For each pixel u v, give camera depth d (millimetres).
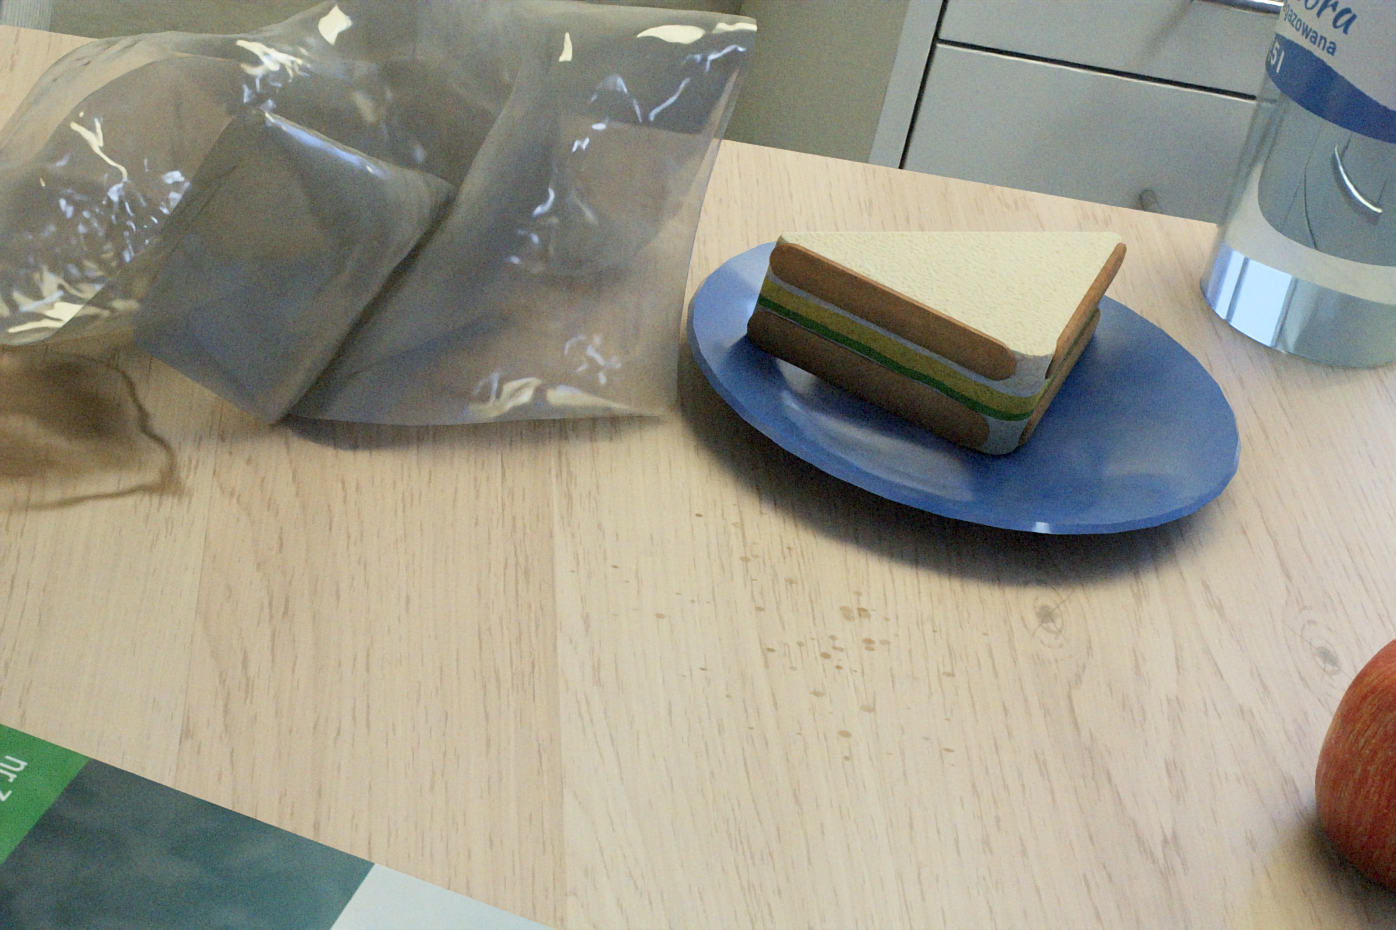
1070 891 971
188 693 971
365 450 1101
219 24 2511
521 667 1014
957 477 1149
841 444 1136
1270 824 1018
